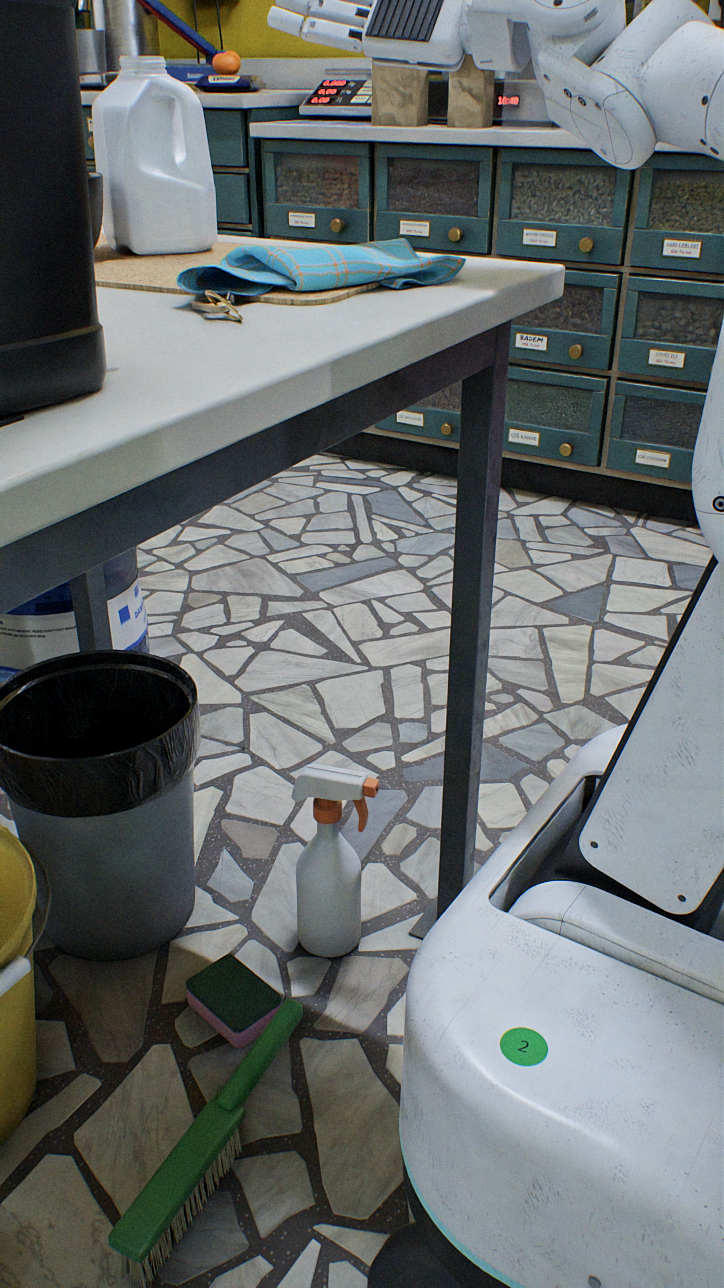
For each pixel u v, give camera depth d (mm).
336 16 892
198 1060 1104
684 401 2250
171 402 542
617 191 2143
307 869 1185
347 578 2150
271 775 1550
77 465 471
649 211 2132
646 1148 592
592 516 2448
